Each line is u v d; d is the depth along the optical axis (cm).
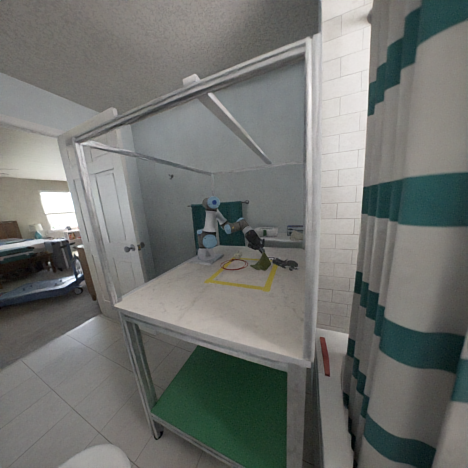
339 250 77.8
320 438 53.2
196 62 127.0
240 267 98.2
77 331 164.0
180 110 183.0
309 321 36.3
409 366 31.6
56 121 148.4
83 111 167.4
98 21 92.3
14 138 219.7
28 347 145.8
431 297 28.1
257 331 48.4
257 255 117.9
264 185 165.0
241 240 179.0
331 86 65.7
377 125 40.6
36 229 449.3
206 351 108.9
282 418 71.3
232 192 179.8
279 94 142.6
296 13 95.9
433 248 26.7
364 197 51.0
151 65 126.2
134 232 133.2
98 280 174.4
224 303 63.5
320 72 26.0
